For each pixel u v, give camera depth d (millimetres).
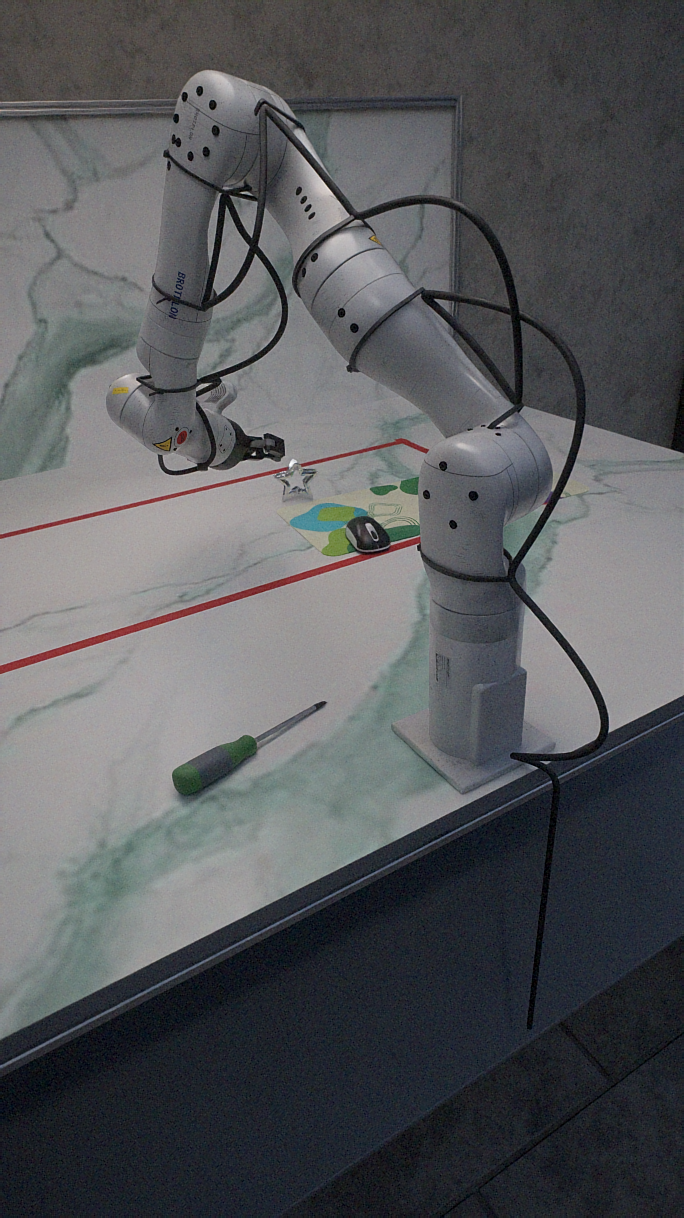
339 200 704
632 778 1645
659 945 1299
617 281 2592
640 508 1368
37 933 658
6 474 1658
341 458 1676
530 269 2392
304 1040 1187
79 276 1576
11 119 1414
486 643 735
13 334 1557
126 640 1065
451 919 1363
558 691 917
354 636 1046
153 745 867
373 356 714
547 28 2098
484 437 665
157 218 1607
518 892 1405
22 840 752
